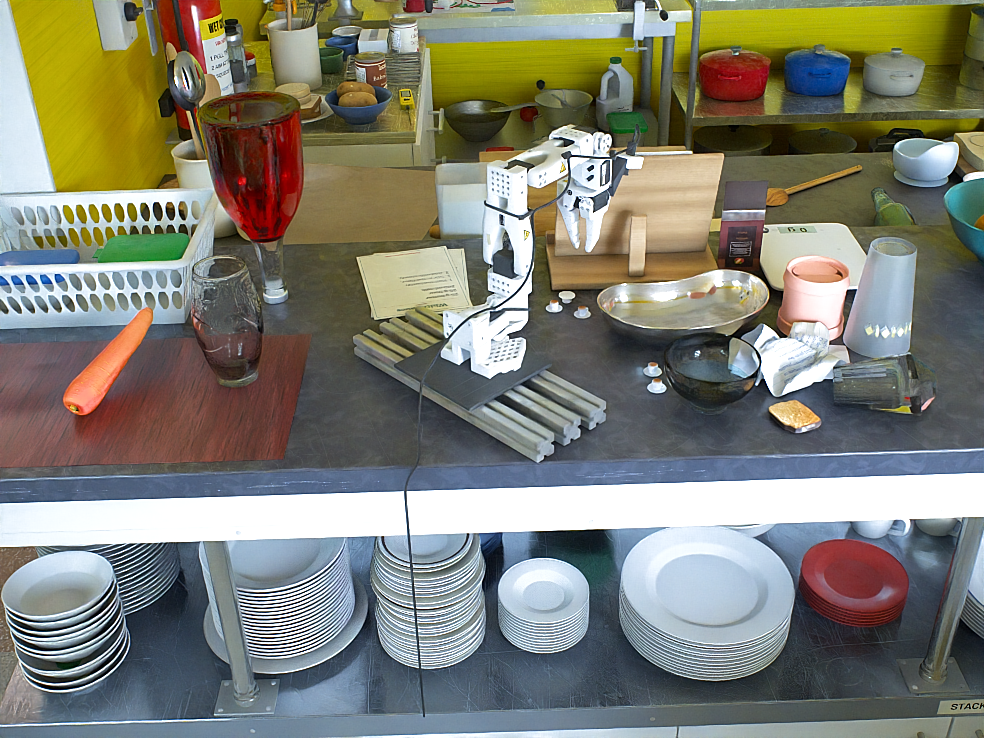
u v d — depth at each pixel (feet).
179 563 6.235
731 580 5.730
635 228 5.407
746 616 5.506
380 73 8.857
